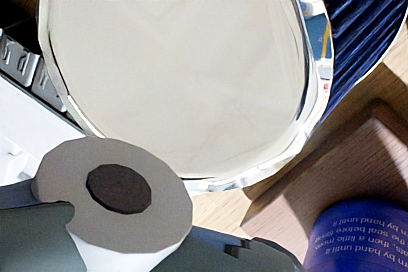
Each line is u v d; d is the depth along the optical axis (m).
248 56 0.166
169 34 0.173
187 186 0.202
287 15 0.155
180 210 0.079
